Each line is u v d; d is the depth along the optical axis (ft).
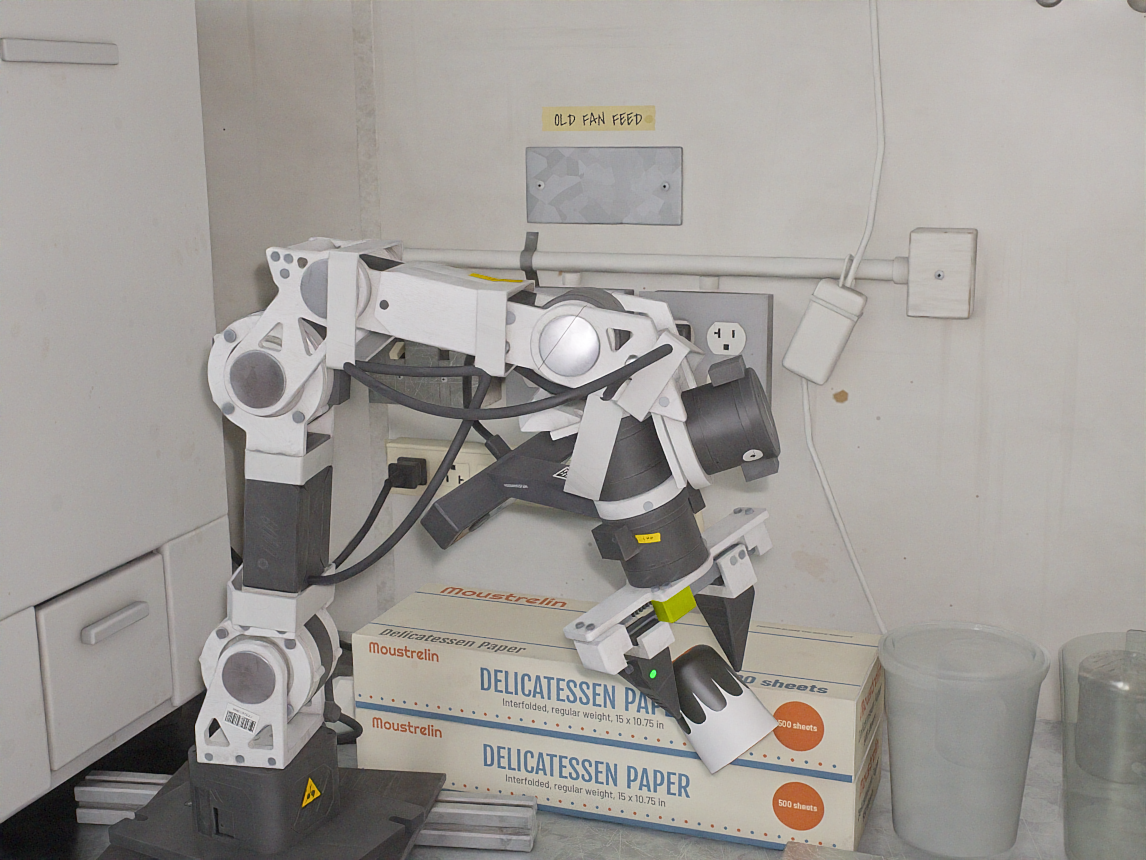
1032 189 3.913
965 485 4.141
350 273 2.828
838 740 3.298
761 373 4.124
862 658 3.510
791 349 4.108
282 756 3.101
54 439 3.369
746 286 4.241
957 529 4.175
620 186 4.290
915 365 4.119
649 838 3.482
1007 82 3.878
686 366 2.997
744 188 4.183
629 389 2.774
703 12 4.119
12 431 3.236
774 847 3.419
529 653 3.570
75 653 3.488
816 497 4.301
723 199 4.211
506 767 3.629
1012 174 3.922
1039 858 3.368
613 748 3.514
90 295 3.457
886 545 4.258
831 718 3.293
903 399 4.151
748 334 4.112
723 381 2.839
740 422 2.801
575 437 2.882
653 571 2.925
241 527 5.041
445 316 2.843
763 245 4.199
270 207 4.737
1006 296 3.994
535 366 2.843
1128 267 3.870
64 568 3.431
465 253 4.467
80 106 3.381
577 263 4.339
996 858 3.370
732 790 3.425
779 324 4.231
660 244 4.305
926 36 3.925
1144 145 3.794
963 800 3.651
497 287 2.863
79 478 3.462
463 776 3.680
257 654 3.055
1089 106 3.821
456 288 2.827
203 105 4.744
